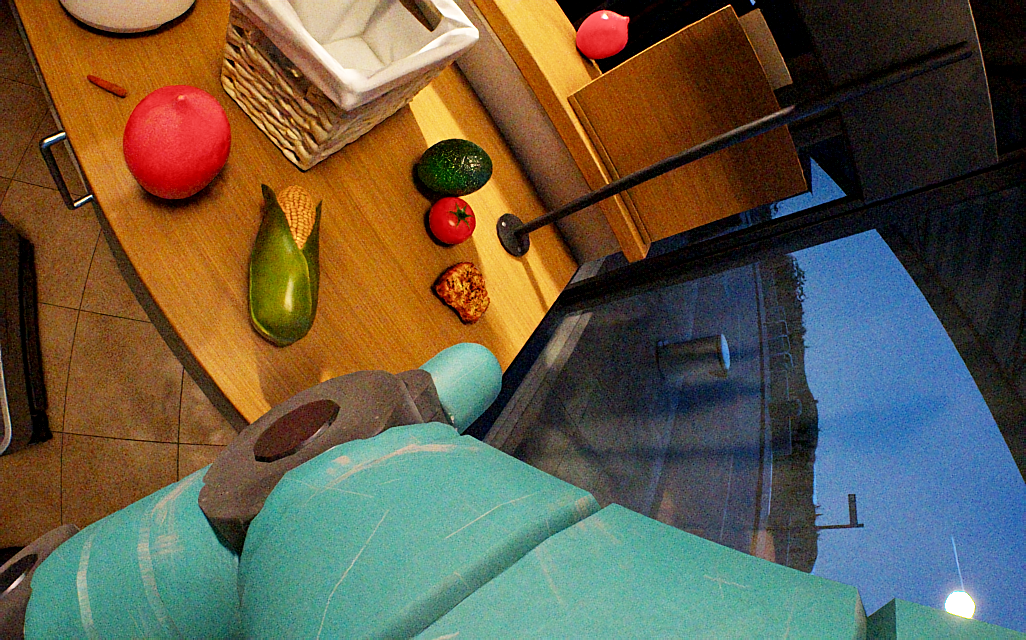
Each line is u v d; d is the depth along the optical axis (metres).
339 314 0.339
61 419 0.563
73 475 0.552
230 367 0.258
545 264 0.601
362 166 0.391
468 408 0.134
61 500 0.510
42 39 0.149
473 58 0.545
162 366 0.798
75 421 0.590
